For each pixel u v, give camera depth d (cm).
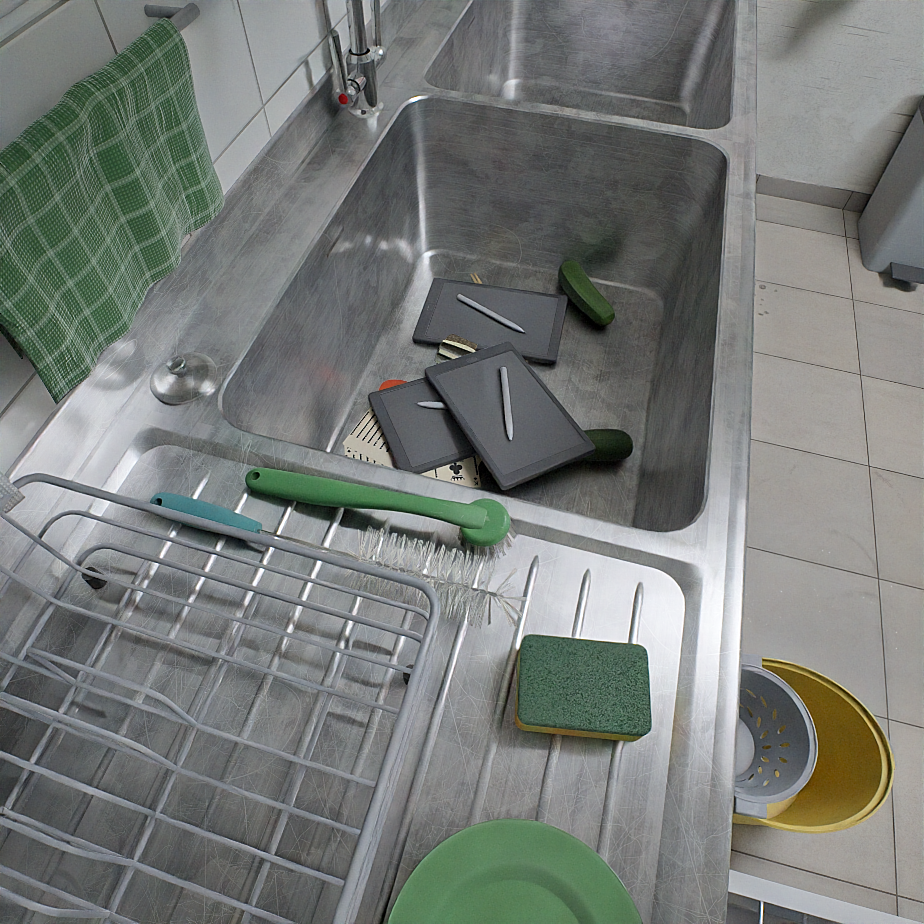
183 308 67.3
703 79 135.8
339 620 50.7
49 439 53.3
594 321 105.4
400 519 55.7
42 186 41.2
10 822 33.9
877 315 195.1
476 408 89.9
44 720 43.0
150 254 53.4
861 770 106.6
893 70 185.4
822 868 115.0
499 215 107.8
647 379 100.3
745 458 58.3
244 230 75.2
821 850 116.6
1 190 38.6
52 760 44.7
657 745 45.6
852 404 175.5
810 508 157.3
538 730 45.1
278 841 40.3
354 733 46.0
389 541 54.5
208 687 47.7
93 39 48.2
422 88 95.3
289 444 59.3
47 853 41.5
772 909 96.2
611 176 96.7
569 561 53.5
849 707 108.0
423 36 105.1
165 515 41.7
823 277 204.5
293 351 76.1
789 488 160.5
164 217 52.9
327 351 85.7
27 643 46.8
